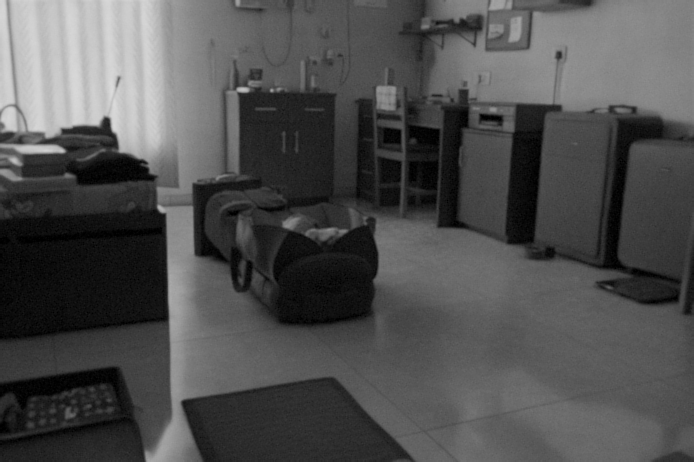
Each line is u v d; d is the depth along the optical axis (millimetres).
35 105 4191
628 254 3201
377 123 4661
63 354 2172
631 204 3165
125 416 1574
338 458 1589
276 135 4595
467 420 1804
